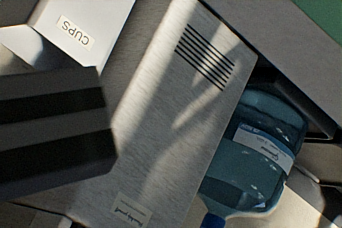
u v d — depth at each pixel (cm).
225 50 209.6
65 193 185.7
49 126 11.0
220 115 209.1
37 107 10.9
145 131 194.7
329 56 35.2
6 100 10.5
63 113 11.2
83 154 11.3
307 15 31.0
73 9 189.2
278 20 34.3
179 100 200.8
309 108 229.4
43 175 10.7
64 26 187.5
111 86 196.7
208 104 206.5
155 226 197.2
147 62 194.5
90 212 185.7
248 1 33.9
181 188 201.8
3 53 209.5
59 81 11.3
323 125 233.1
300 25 33.9
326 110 40.2
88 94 11.7
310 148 253.9
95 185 186.4
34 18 183.4
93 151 11.5
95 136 11.6
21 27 205.1
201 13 204.4
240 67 212.9
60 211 183.7
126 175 191.6
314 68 36.8
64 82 11.4
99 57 193.3
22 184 10.4
